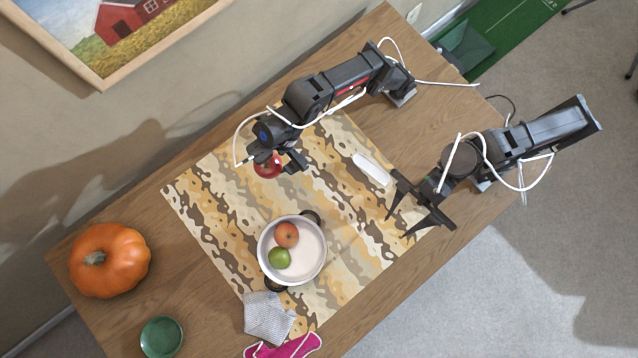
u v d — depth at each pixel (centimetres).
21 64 72.4
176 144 132.4
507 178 127.0
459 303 189.8
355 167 127.8
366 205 125.0
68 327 187.8
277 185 126.5
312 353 115.1
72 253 109.5
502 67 218.3
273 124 80.5
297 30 126.8
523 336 186.3
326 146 129.5
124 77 88.2
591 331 186.8
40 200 107.4
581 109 83.1
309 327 116.6
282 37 124.1
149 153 125.5
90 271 107.5
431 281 192.2
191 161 128.6
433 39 221.8
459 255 195.0
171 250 122.0
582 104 83.0
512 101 213.7
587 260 194.3
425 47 137.8
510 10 225.9
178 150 136.5
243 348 115.5
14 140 85.1
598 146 207.7
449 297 190.4
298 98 78.7
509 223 198.5
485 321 187.9
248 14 104.1
